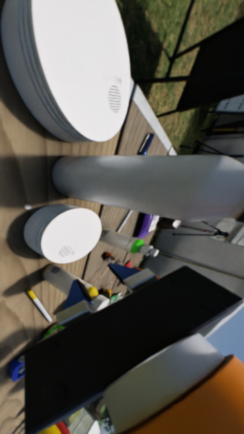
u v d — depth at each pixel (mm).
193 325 81
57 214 190
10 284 235
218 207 112
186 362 60
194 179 106
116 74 151
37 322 346
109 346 83
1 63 120
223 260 2968
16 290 250
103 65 137
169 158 121
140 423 52
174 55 866
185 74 1403
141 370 60
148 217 474
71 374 77
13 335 303
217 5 1267
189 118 1901
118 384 62
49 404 70
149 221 484
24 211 194
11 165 159
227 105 1936
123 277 129
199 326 80
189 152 2478
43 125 160
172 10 974
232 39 905
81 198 202
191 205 115
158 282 109
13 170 162
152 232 702
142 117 271
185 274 109
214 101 1007
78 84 130
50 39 103
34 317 327
